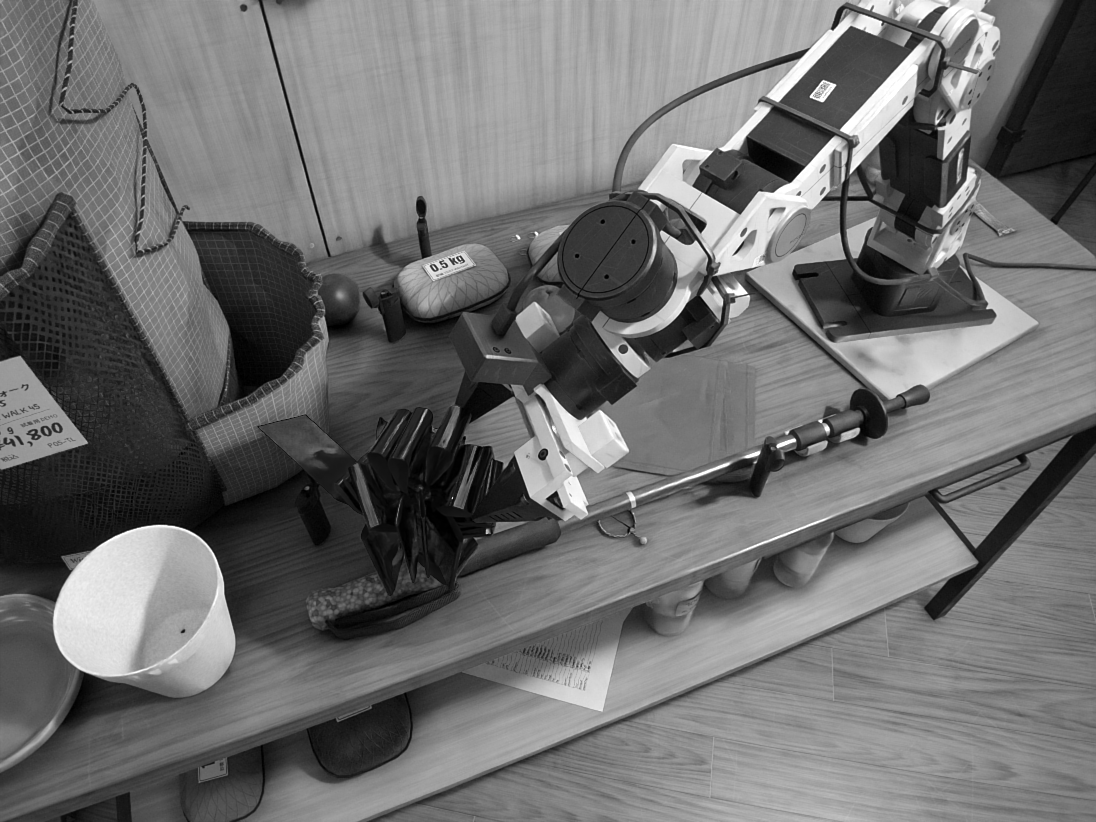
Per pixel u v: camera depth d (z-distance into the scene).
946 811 1.219
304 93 0.827
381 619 0.670
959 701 1.334
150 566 0.628
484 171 0.987
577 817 1.228
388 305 0.841
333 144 0.883
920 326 0.864
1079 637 1.404
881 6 0.537
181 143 0.815
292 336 0.758
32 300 0.433
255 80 0.797
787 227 0.489
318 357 0.666
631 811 1.232
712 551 0.709
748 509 0.737
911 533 1.309
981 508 1.590
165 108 0.782
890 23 0.507
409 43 0.829
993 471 1.650
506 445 0.790
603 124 1.001
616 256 0.434
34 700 0.615
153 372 0.568
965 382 0.838
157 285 0.550
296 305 0.720
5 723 0.602
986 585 1.477
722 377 0.840
